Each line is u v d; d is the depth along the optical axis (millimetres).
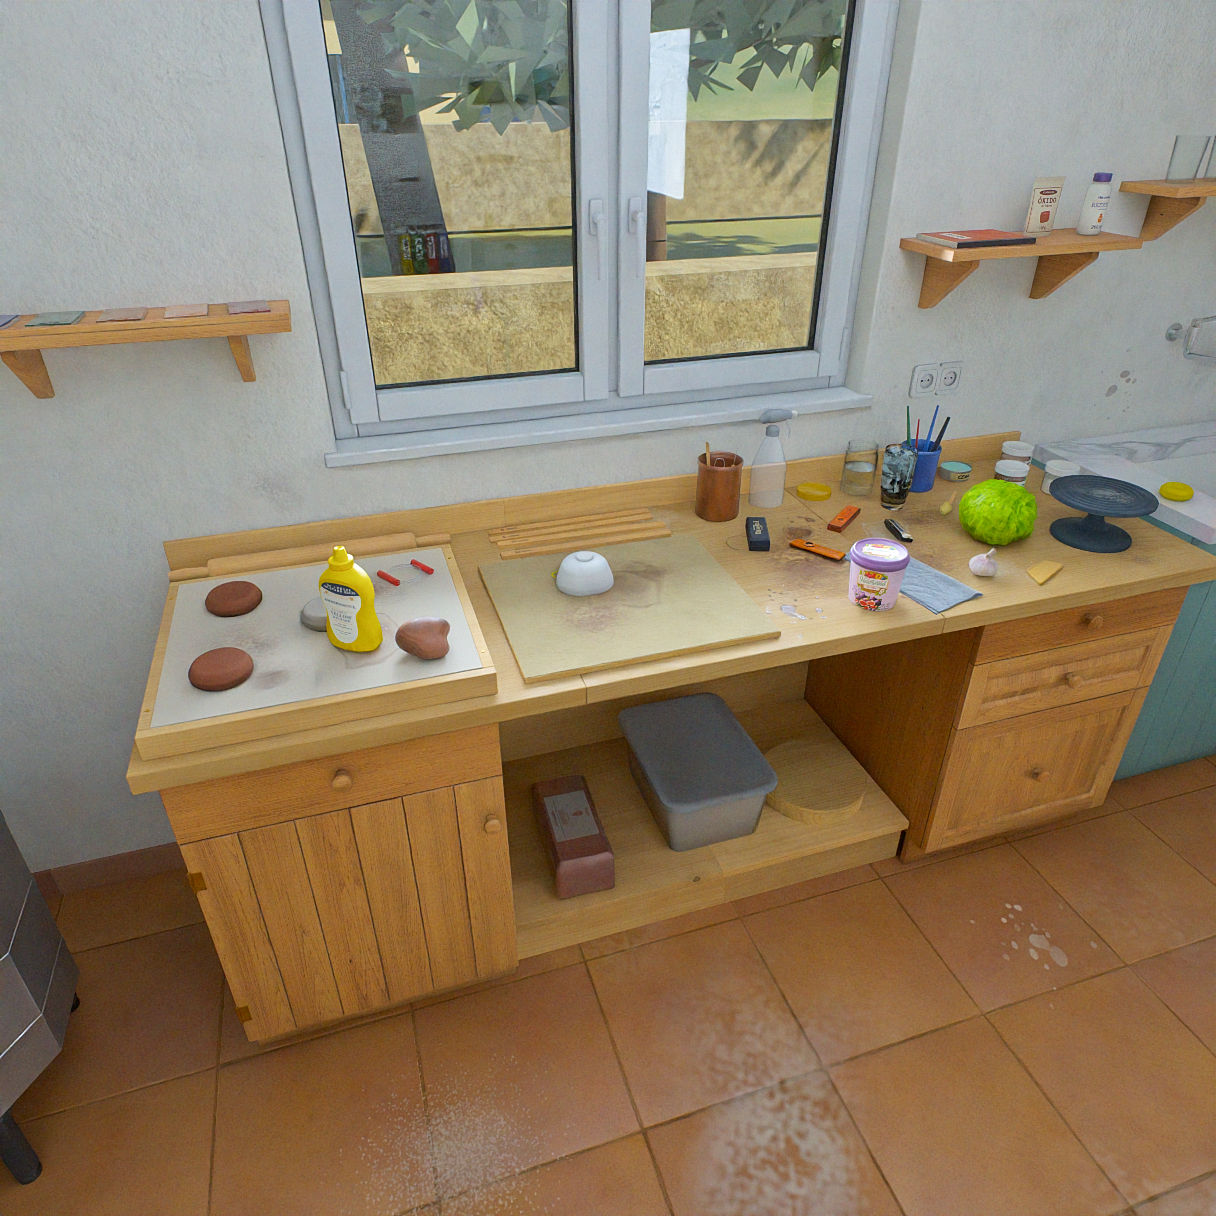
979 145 1985
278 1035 1853
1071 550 1950
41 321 1490
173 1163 1653
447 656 1506
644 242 1907
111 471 1749
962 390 2309
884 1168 1643
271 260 1652
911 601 1758
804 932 2096
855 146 1950
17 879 1570
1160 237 2266
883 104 1945
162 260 1598
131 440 1732
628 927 2097
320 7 1560
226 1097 1758
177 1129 1706
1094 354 2389
